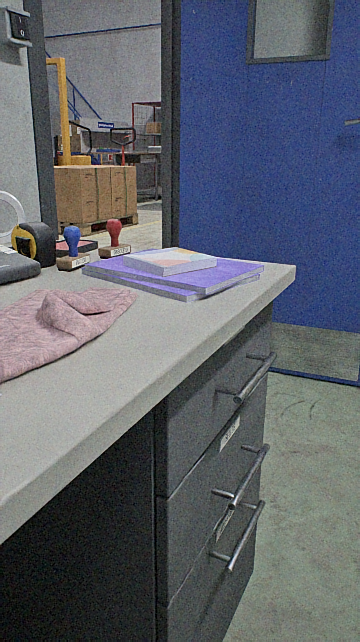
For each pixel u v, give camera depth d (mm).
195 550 691
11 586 777
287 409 1860
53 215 1395
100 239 5389
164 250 797
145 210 8050
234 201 2001
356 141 1763
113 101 10622
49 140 1335
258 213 1977
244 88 1857
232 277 696
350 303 1942
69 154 6597
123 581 649
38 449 324
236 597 963
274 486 1431
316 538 1239
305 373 2103
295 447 1621
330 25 1685
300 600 1068
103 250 886
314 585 1105
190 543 667
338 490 1416
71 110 10125
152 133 9437
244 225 2014
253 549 1038
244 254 2051
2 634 834
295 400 1928
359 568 1151
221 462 738
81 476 626
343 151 1789
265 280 754
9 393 398
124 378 426
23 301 628
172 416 547
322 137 1802
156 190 9502
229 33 1820
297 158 1858
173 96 2022
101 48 10392
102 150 8212
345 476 1478
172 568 619
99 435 358
